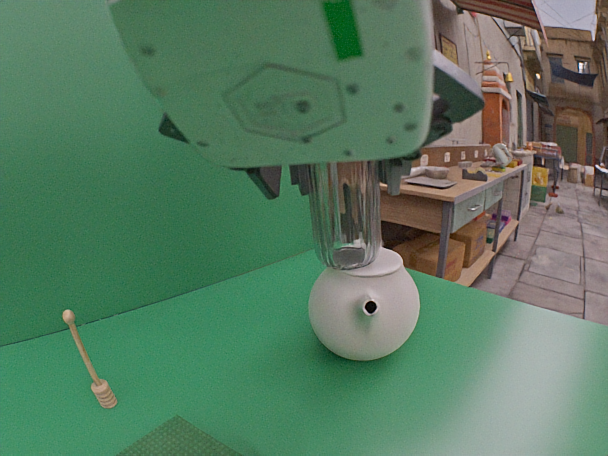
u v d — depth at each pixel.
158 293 0.428
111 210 0.363
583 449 0.104
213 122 0.109
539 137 9.440
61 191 0.309
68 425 0.174
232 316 0.399
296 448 0.198
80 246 0.338
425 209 1.287
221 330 0.367
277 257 0.575
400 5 0.060
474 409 0.209
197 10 0.062
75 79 0.290
